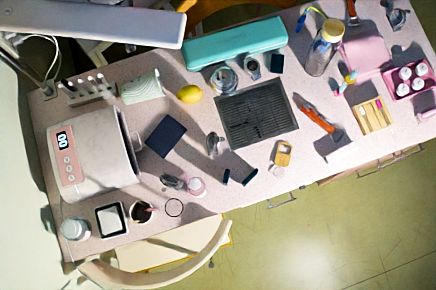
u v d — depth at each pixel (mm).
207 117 1156
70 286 1060
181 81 1180
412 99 1163
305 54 1195
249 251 1790
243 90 1173
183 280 1765
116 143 1044
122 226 1077
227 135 1144
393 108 1158
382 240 1794
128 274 1116
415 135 1140
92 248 1079
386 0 1208
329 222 1815
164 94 1155
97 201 1106
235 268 1775
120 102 1168
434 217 1813
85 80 1183
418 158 1874
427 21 2030
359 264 1772
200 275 1769
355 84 1173
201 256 1072
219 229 1126
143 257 1350
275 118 1280
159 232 1088
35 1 704
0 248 775
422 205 1826
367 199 1835
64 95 1174
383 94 1167
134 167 1111
